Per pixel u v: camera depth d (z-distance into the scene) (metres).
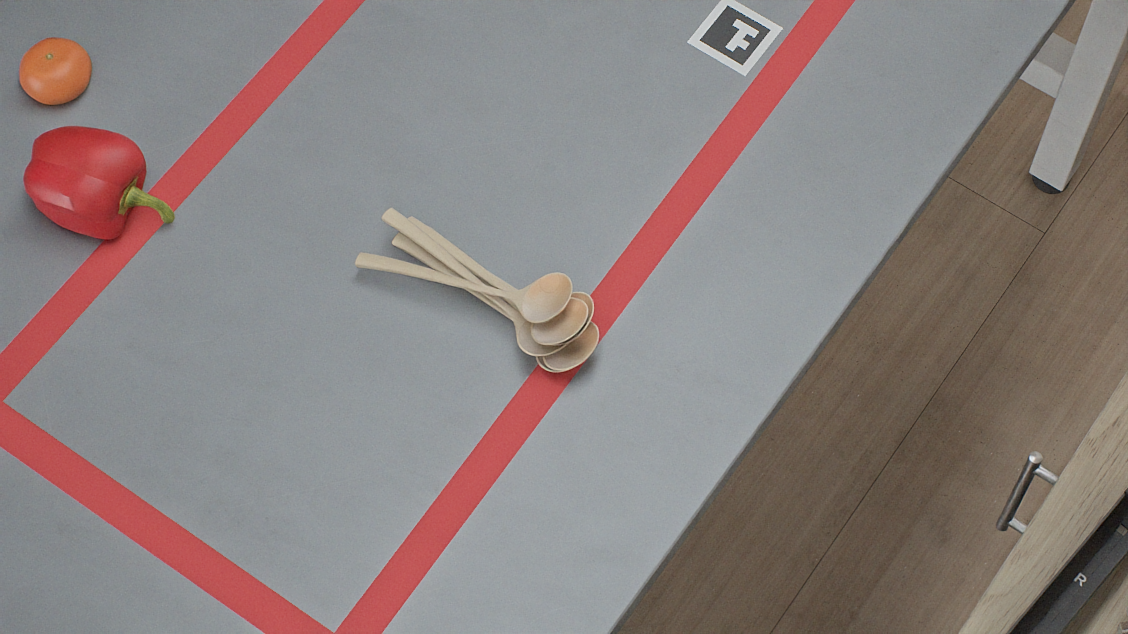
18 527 1.395
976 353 2.317
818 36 1.577
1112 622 1.694
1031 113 2.463
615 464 1.415
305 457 1.418
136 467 1.415
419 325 1.465
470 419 1.431
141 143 1.534
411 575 1.379
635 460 1.417
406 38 1.577
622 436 1.425
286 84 1.558
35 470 1.414
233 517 1.398
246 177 1.521
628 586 1.375
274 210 1.508
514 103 1.550
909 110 1.547
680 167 1.524
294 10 1.589
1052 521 1.735
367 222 1.503
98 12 1.589
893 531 2.220
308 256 1.490
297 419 1.431
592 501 1.403
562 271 1.484
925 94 1.553
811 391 2.296
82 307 1.471
